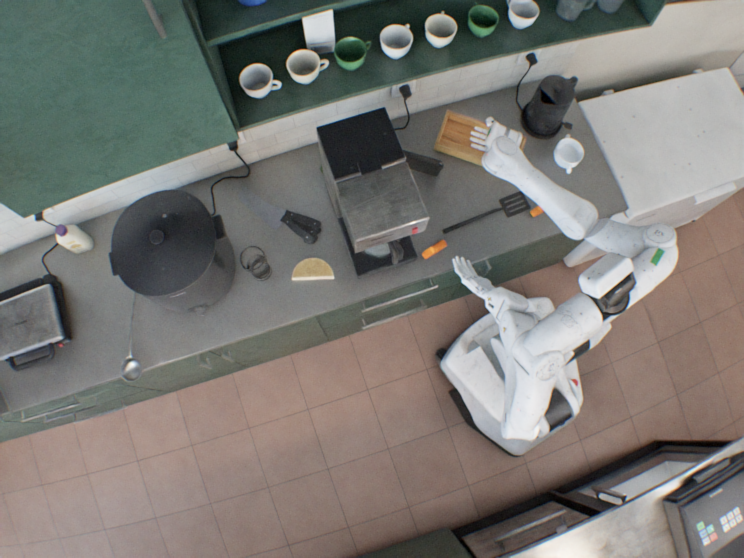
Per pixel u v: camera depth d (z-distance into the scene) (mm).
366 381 2741
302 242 1976
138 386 2211
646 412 2689
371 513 2580
